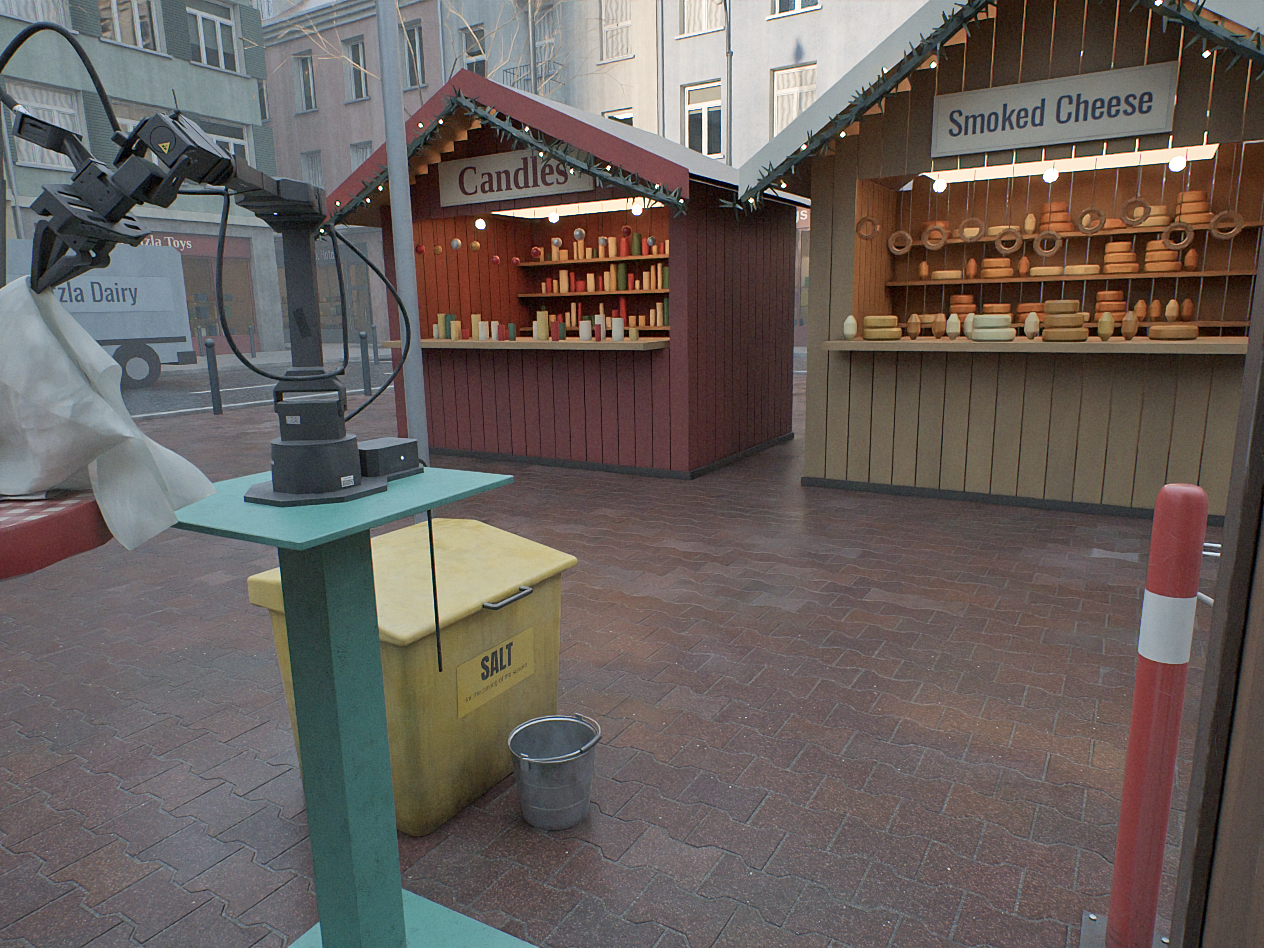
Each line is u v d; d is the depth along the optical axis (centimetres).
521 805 205.3
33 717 262.7
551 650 233.3
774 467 636.4
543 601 226.6
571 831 199.6
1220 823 62.7
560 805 198.0
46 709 268.0
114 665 301.0
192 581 393.8
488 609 206.5
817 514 492.4
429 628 185.9
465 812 208.1
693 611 341.1
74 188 84.5
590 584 377.5
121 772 229.8
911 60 434.6
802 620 328.8
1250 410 58.6
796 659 293.0
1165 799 147.9
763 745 236.6
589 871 185.4
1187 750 229.1
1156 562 141.7
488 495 562.3
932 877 181.0
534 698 229.3
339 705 128.4
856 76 457.5
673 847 192.9
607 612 342.0
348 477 124.5
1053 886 177.4
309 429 124.1
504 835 198.7
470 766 209.1
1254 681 54.1
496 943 163.3
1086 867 183.1
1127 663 284.0
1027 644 301.5
